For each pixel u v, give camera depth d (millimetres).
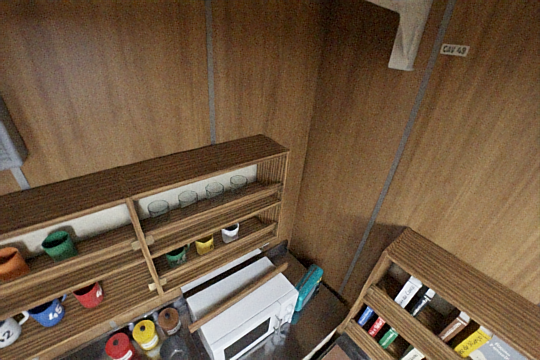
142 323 1020
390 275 1016
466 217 713
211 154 814
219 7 671
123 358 930
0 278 541
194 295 1014
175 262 889
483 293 632
